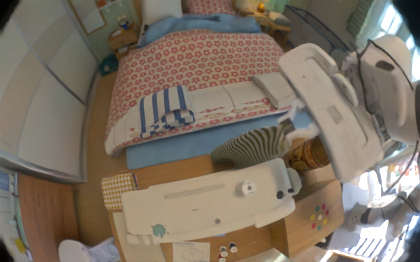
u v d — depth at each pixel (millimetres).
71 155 1051
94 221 1043
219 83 893
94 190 1174
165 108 645
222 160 485
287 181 256
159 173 543
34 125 563
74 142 1136
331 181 380
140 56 964
